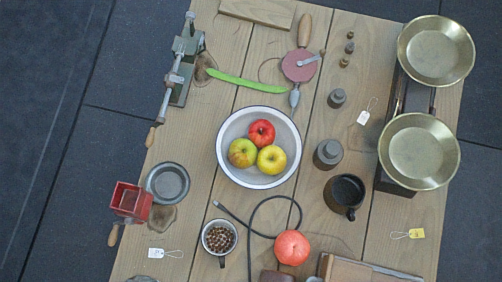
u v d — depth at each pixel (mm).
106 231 2092
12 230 2083
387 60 1480
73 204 2114
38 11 2312
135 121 2205
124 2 2337
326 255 1262
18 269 2048
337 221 1366
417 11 2368
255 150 1329
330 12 1511
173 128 1413
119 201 1190
